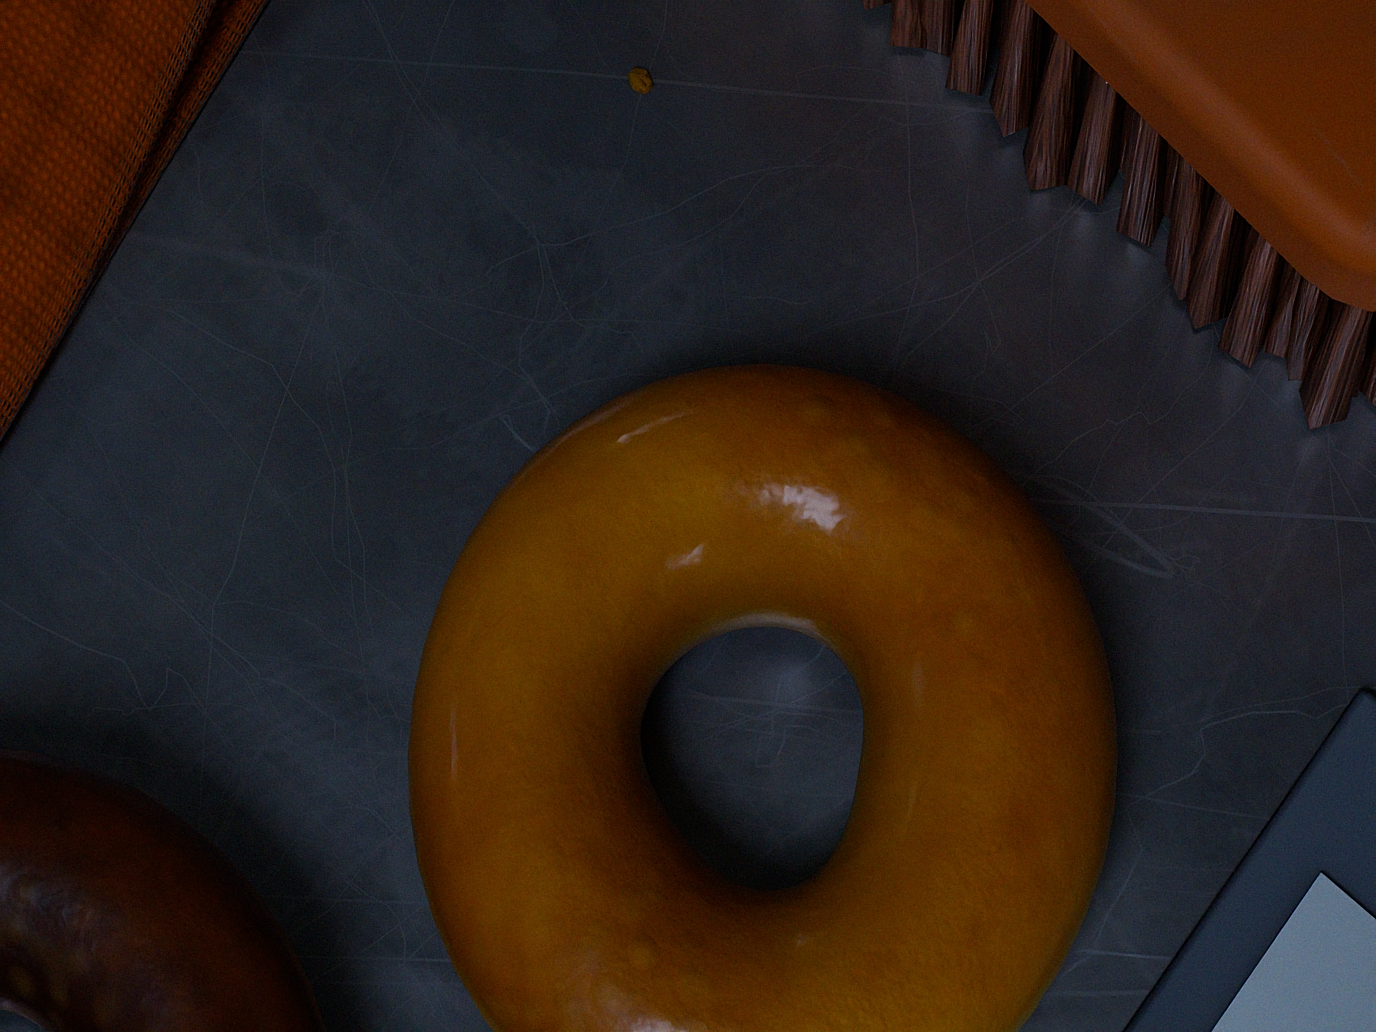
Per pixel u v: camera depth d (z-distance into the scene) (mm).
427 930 474
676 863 452
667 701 482
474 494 491
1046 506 487
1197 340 493
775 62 507
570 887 445
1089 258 497
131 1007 444
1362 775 472
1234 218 465
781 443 460
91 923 446
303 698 484
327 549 490
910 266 498
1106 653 481
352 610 487
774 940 446
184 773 482
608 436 463
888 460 459
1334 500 486
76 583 490
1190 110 443
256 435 495
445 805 453
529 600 455
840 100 505
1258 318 478
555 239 501
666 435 461
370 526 490
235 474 493
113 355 499
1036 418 491
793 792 478
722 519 460
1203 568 484
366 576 488
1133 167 478
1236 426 490
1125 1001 468
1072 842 449
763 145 504
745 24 509
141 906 446
